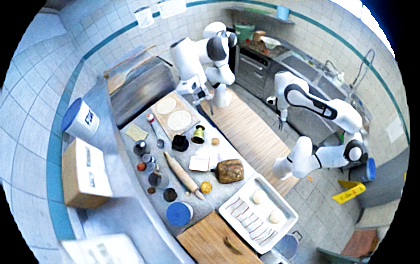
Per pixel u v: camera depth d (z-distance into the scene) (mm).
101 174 279
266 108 2001
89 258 77
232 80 898
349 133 303
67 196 163
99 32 803
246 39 1449
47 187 145
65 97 420
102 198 244
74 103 325
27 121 113
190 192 746
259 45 1458
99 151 329
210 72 923
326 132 1141
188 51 345
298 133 1719
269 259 450
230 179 692
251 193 690
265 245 507
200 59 417
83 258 66
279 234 508
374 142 636
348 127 288
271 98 591
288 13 862
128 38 1139
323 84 1120
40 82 190
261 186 698
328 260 537
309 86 1059
